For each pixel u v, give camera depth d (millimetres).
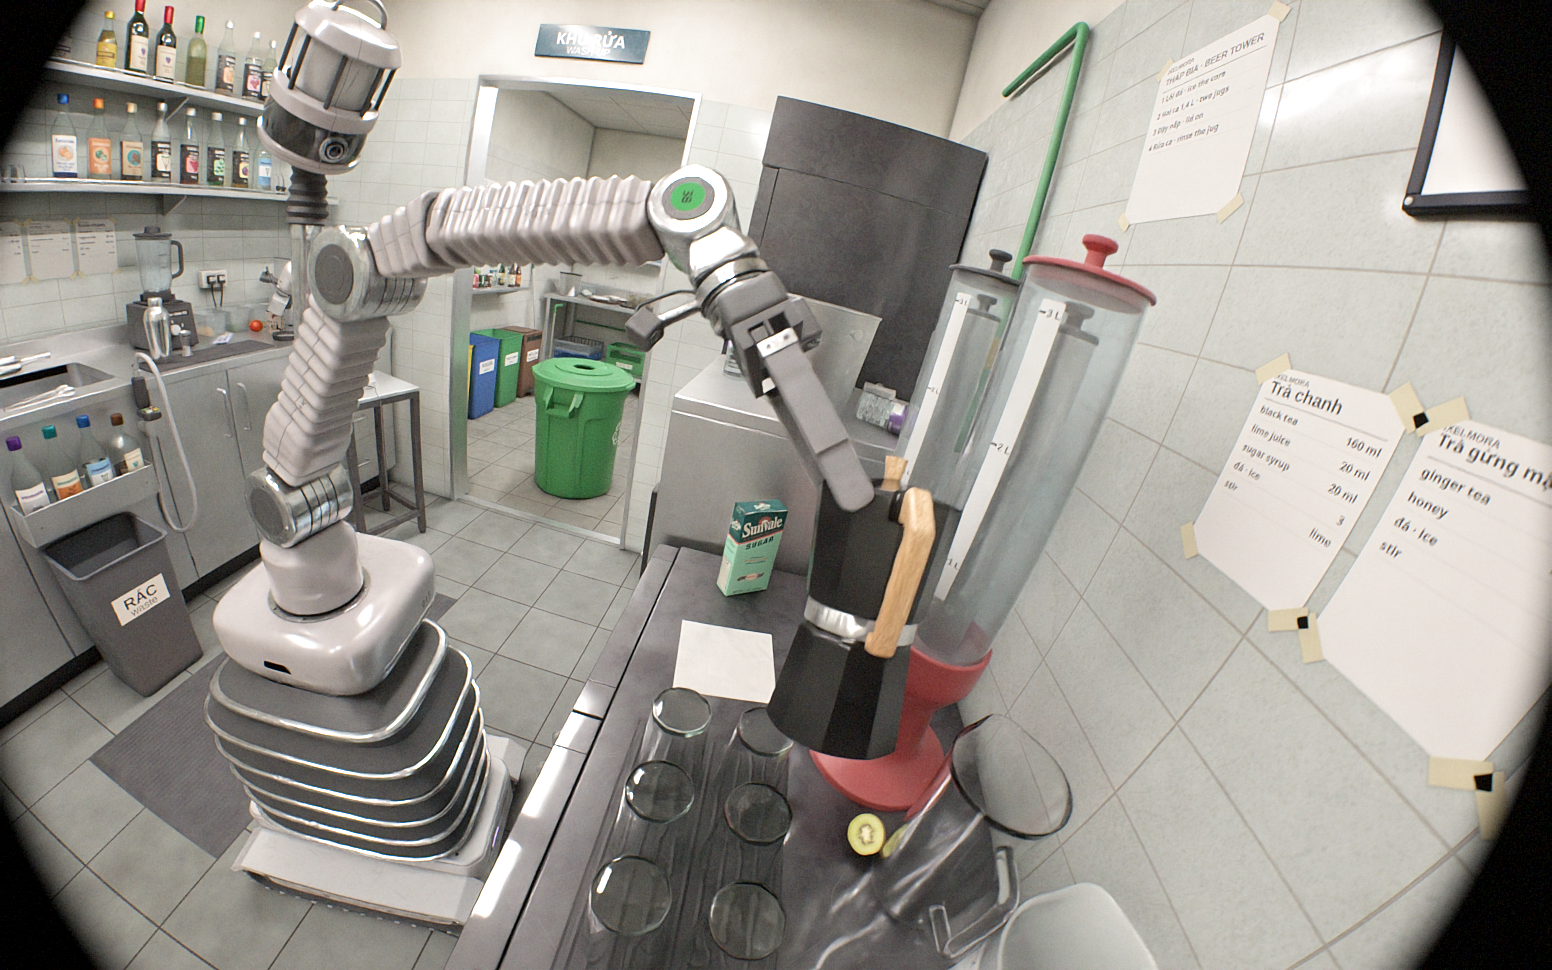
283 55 419
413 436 1943
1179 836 290
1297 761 223
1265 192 324
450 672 861
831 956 369
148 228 1061
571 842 422
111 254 1047
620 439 3828
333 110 478
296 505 556
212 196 1368
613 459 2924
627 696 619
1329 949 149
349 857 787
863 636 328
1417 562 180
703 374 1106
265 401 1496
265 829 752
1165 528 415
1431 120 160
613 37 1579
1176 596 381
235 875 720
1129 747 379
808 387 320
